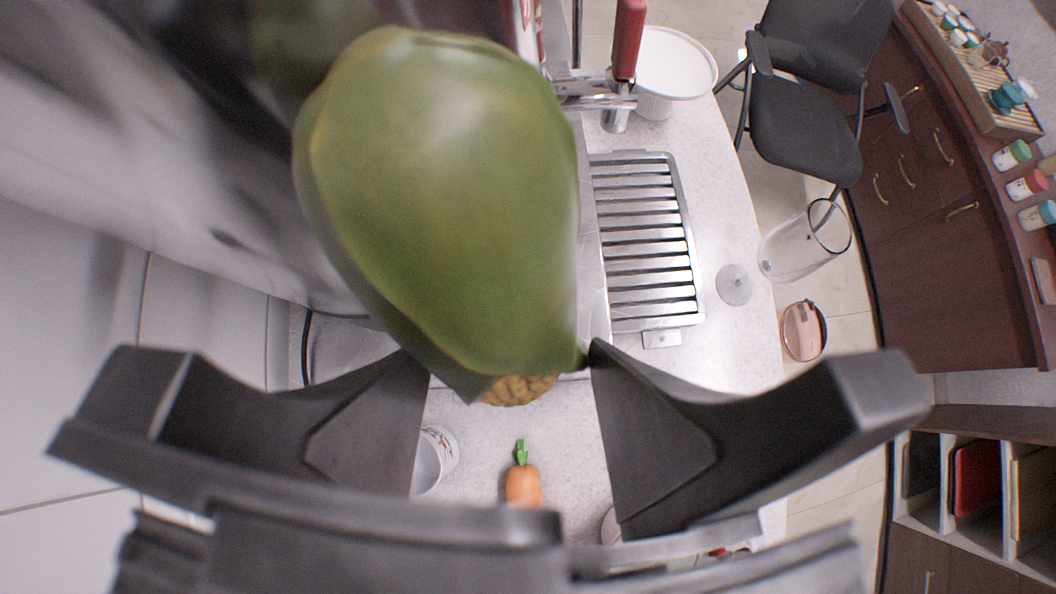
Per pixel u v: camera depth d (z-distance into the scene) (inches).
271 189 3.30
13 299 3.36
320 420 2.35
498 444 17.40
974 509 26.20
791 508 43.85
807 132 37.09
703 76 16.59
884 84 29.03
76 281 4.74
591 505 16.40
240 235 3.70
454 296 2.49
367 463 3.08
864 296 49.07
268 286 5.66
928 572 26.84
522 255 2.57
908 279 38.16
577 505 16.46
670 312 16.88
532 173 2.32
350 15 2.28
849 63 31.93
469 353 2.96
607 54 62.62
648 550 2.42
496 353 3.07
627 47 6.22
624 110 8.37
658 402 3.16
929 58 25.43
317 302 7.09
